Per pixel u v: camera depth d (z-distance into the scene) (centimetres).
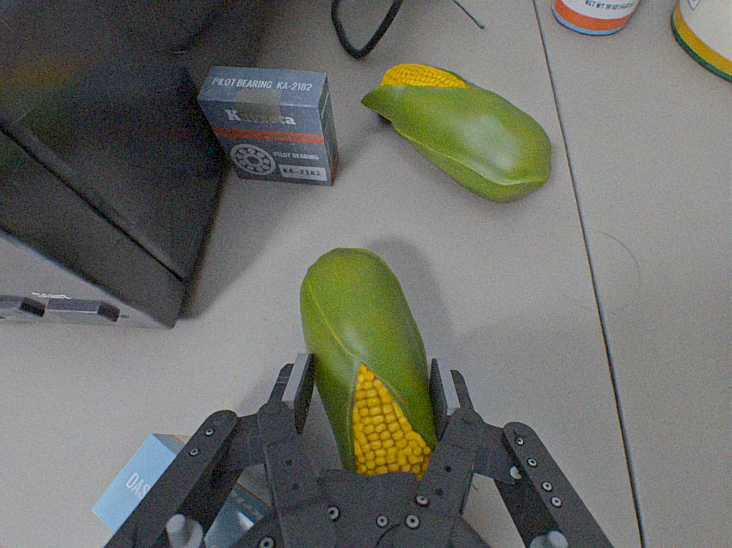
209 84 22.6
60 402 22.3
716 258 25.1
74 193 14.8
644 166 28.5
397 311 19.0
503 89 32.3
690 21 32.5
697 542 18.5
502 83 32.6
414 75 25.6
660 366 22.3
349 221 27.1
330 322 17.7
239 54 29.4
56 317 21.3
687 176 28.0
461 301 24.4
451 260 25.6
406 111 25.9
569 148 29.5
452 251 25.9
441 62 33.9
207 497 12.0
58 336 24.1
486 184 24.0
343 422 16.7
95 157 15.6
